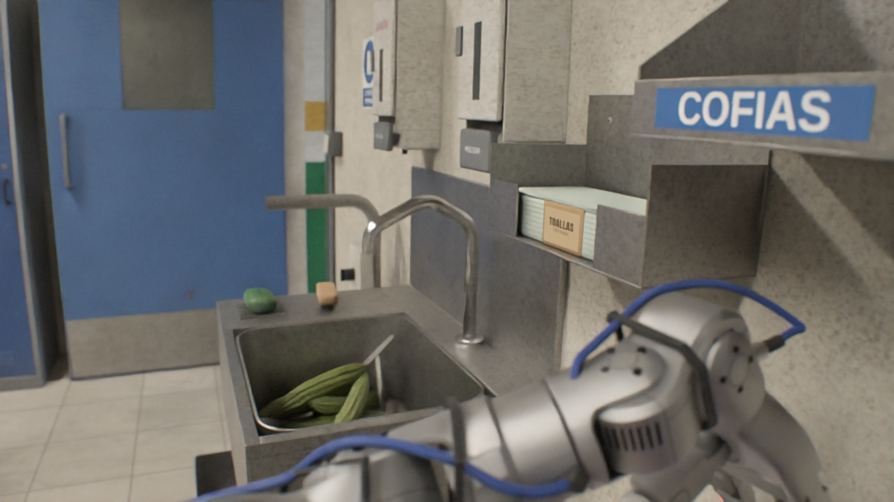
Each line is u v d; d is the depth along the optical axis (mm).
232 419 908
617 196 652
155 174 2748
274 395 1095
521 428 283
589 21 740
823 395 479
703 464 328
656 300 328
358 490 268
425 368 1061
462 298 1106
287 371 1099
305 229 3127
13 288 2554
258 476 699
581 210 573
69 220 2638
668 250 488
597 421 285
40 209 2841
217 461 1898
